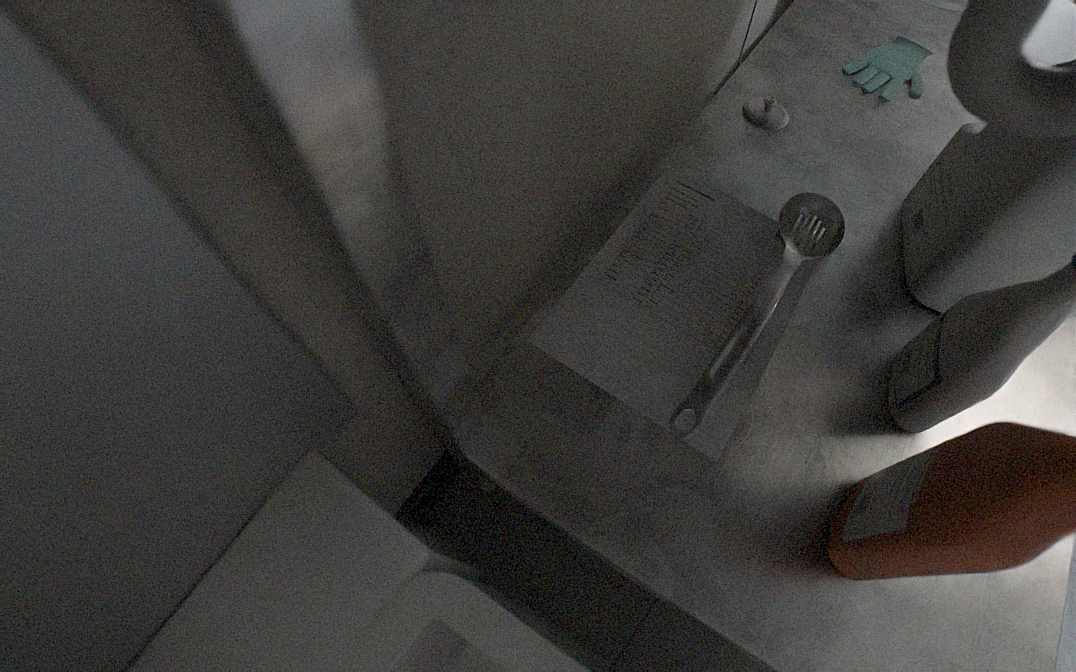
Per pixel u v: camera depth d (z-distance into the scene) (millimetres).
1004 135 365
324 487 309
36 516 165
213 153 170
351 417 349
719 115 639
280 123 128
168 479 221
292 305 253
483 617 270
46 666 202
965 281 430
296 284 248
